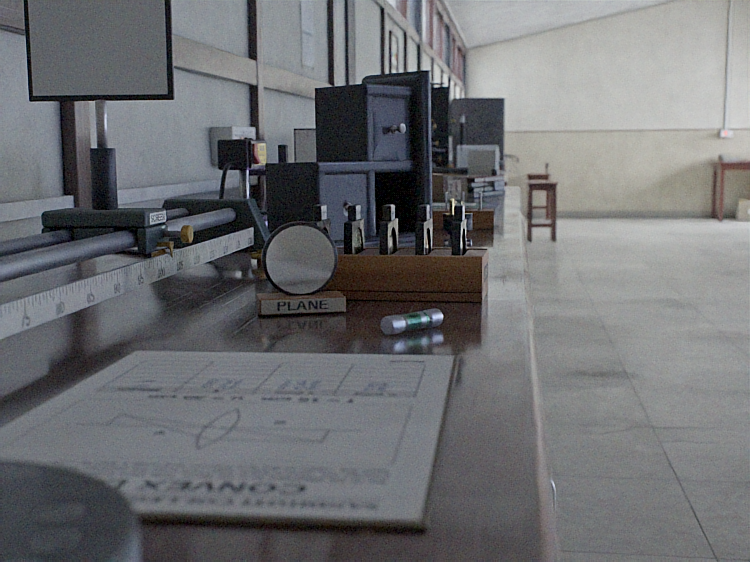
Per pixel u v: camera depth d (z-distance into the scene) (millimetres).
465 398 561
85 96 901
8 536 270
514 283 1027
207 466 436
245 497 397
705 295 6922
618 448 3455
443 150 4192
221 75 2473
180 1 2239
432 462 440
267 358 658
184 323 809
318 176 1250
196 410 529
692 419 3813
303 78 3422
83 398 557
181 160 2253
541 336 5485
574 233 11853
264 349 702
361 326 789
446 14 10248
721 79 13792
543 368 4699
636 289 7234
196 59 2280
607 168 14137
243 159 1424
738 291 7096
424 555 347
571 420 3809
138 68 890
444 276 906
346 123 1336
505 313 844
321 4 3842
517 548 352
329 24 3968
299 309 841
